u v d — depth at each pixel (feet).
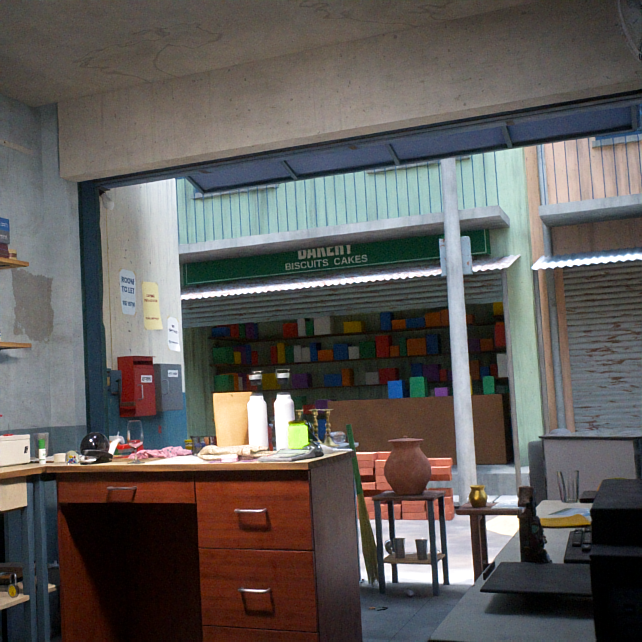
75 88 14.731
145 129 14.644
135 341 18.186
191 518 12.577
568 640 4.123
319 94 13.452
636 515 4.197
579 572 5.020
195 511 12.557
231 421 11.941
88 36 12.670
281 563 10.310
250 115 13.895
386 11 12.308
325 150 14.566
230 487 10.613
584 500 4.744
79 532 11.961
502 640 4.173
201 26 12.513
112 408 17.198
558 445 13.033
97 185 16.096
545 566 5.227
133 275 18.307
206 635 10.647
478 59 12.523
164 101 14.525
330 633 10.481
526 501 5.605
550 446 13.139
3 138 14.750
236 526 10.558
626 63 11.745
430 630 14.128
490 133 16.645
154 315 18.972
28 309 15.007
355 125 13.201
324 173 18.433
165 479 10.966
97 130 15.019
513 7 12.363
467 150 17.288
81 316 15.558
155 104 14.590
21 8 11.678
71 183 15.591
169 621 12.639
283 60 13.715
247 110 13.920
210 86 14.200
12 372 14.501
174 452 12.039
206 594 10.672
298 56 13.618
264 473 10.447
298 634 10.188
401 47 12.976
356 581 11.526
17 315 14.729
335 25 12.696
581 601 4.838
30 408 14.853
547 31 12.166
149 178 15.766
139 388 17.449
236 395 12.062
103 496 11.309
